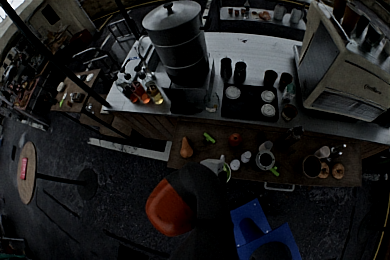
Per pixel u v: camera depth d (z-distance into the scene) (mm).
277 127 796
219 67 1001
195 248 179
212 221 209
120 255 1469
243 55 1009
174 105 883
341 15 385
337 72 439
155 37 540
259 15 1981
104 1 3354
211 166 458
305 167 690
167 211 262
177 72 729
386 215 789
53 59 547
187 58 645
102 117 1547
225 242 194
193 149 837
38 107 2905
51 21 2579
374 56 309
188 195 270
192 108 889
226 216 231
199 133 862
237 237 1367
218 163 457
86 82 1188
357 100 513
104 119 1531
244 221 1324
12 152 2732
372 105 479
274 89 867
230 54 1030
